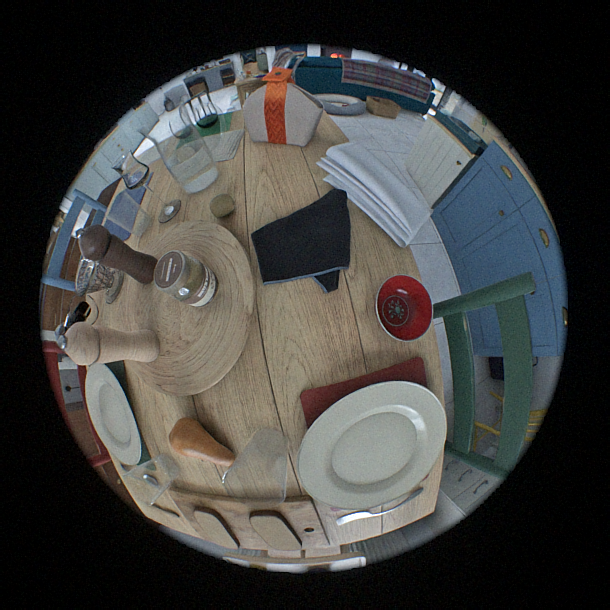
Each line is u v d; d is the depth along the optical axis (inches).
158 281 6.28
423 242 44.37
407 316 10.40
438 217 41.82
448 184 33.66
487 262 29.13
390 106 51.94
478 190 24.25
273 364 10.41
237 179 13.06
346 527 7.66
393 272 11.33
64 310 19.74
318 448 8.57
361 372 10.26
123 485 17.86
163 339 9.29
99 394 9.25
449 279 42.37
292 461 9.24
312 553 11.30
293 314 10.92
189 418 8.82
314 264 11.24
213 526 6.48
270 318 10.89
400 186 10.86
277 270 11.25
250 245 11.77
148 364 8.99
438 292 41.71
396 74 36.33
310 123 11.06
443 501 16.17
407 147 53.90
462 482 16.95
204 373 8.95
